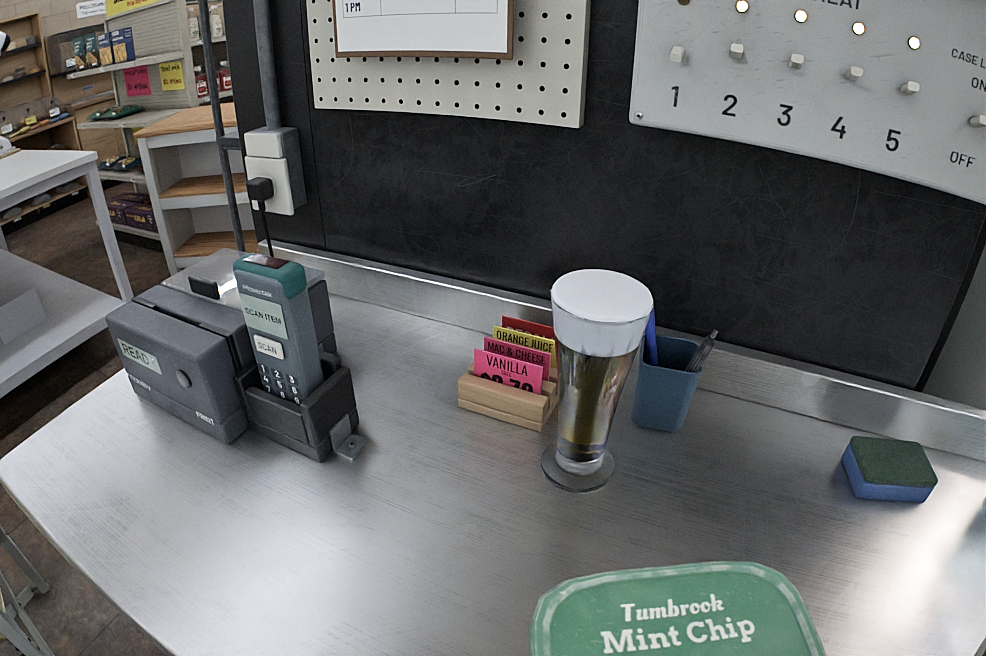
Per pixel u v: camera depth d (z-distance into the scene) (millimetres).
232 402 526
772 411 588
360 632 370
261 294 455
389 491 492
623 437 557
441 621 382
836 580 393
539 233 645
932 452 514
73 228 3628
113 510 445
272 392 525
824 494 477
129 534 424
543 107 545
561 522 465
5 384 1626
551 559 431
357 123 673
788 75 389
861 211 470
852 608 368
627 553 435
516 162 611
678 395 529
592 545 443
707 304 596
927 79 334
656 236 584
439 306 733
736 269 561
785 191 498
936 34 312
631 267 615
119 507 449
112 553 404
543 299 681
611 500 485
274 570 411
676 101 441
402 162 675
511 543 446
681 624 267
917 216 444
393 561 427
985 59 299
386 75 599
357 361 666
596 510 476
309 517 462
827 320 539
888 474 452
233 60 704
